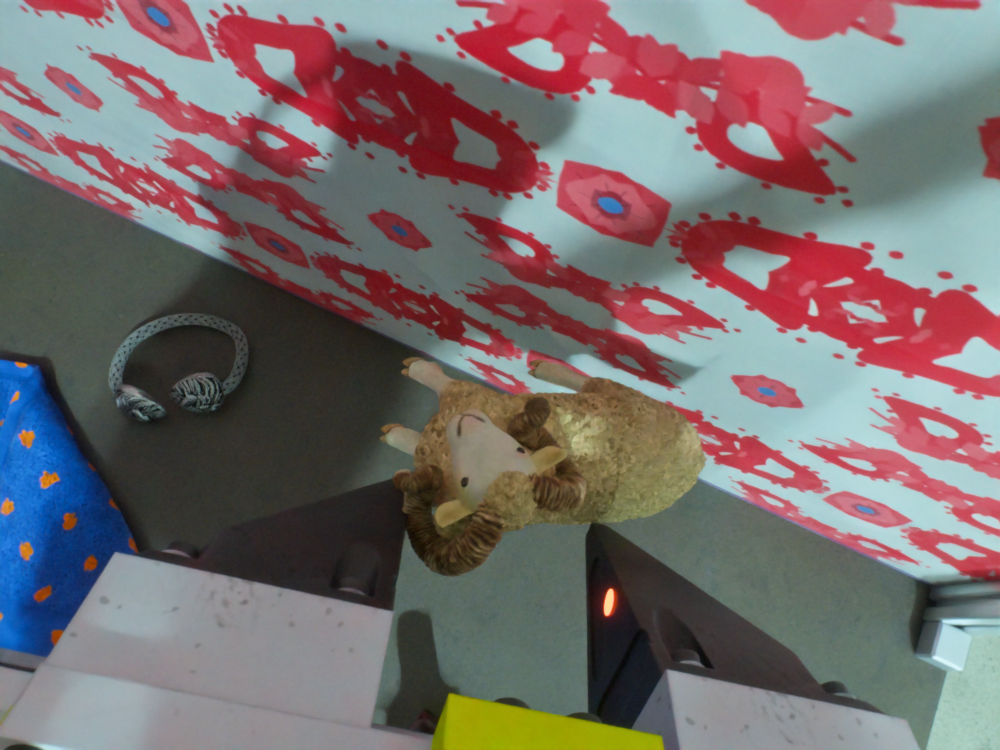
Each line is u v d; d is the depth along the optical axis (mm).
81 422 440
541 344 358
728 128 181
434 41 200
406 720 396
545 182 236
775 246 213
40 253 472
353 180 293
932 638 401
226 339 457
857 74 152
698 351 293
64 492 406
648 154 202
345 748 97
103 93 323
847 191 182
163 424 441
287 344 457
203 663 103
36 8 281
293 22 219
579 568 421
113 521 408
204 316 454
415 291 369
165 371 450
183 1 234
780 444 338
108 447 436
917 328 218
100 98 329
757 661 137
